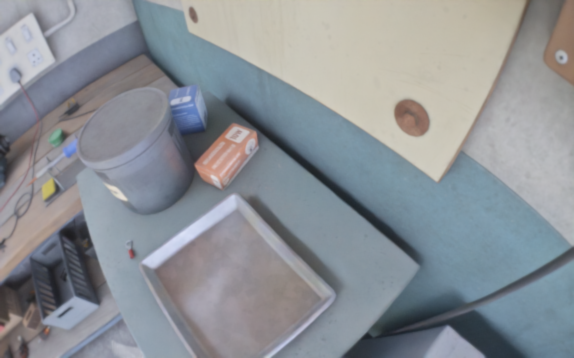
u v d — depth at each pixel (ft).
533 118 0.390
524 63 0.349
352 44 0.616
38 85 2.002
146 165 0.853
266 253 0.925
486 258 0.697
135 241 0.964
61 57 2.061
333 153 1.106
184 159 1.057
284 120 1.268
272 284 0.855
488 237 0.655
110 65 2.613
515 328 0.683
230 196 1.009
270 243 0.946
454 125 0.519
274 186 1.110
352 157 1.018
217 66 1.507
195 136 1.318
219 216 1.013
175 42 1.871
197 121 1.274
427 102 0.546
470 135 0.556
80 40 2.129
